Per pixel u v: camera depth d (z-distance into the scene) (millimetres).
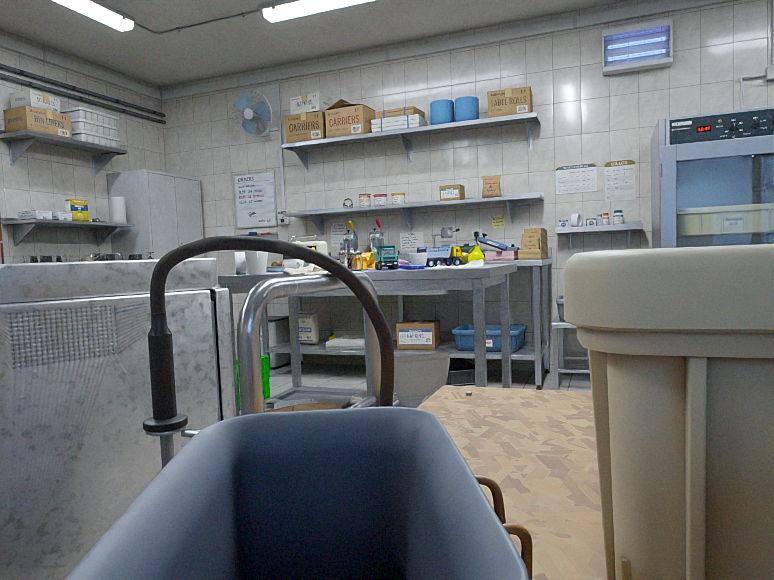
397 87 4780
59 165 4608
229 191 5463
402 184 4828
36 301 1336
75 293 1390
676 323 256
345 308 5109
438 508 234
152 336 781
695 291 252
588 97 4249
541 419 778
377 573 325
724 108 3940
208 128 5496
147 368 1503
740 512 273
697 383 265
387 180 4874
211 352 1630
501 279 2619
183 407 1574
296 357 3182
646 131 4126
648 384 282
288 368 5052
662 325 258
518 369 4590
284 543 321
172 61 4961
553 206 4398
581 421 762
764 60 3836
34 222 4083
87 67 4819
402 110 4492
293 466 324
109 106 5028
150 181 4923
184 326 1572
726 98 3932
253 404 605
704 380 264
